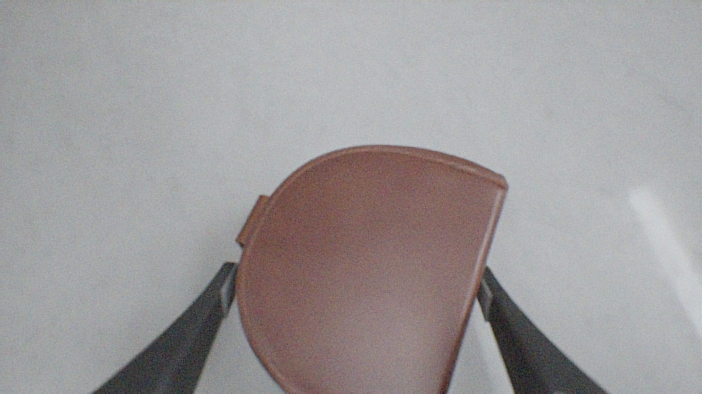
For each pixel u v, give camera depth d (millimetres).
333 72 193
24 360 150
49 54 196
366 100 188
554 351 104
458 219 138
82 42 198
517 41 200
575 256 165
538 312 157
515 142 182
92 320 155
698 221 170
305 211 138
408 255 133
